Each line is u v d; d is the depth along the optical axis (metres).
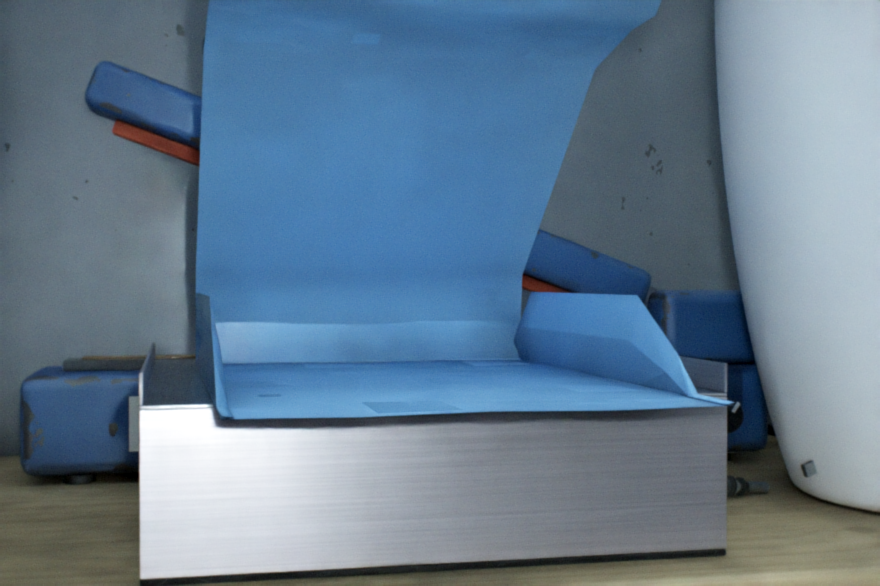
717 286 0.868
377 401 0.441
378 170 0.592
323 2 0.470
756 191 0.590
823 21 0.541
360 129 0.569
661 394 0.469
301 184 0.593
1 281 0.761
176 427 0.436
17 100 0.762
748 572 0.458
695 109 0.863
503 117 0.578
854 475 0.570
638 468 0.476
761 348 0.616
